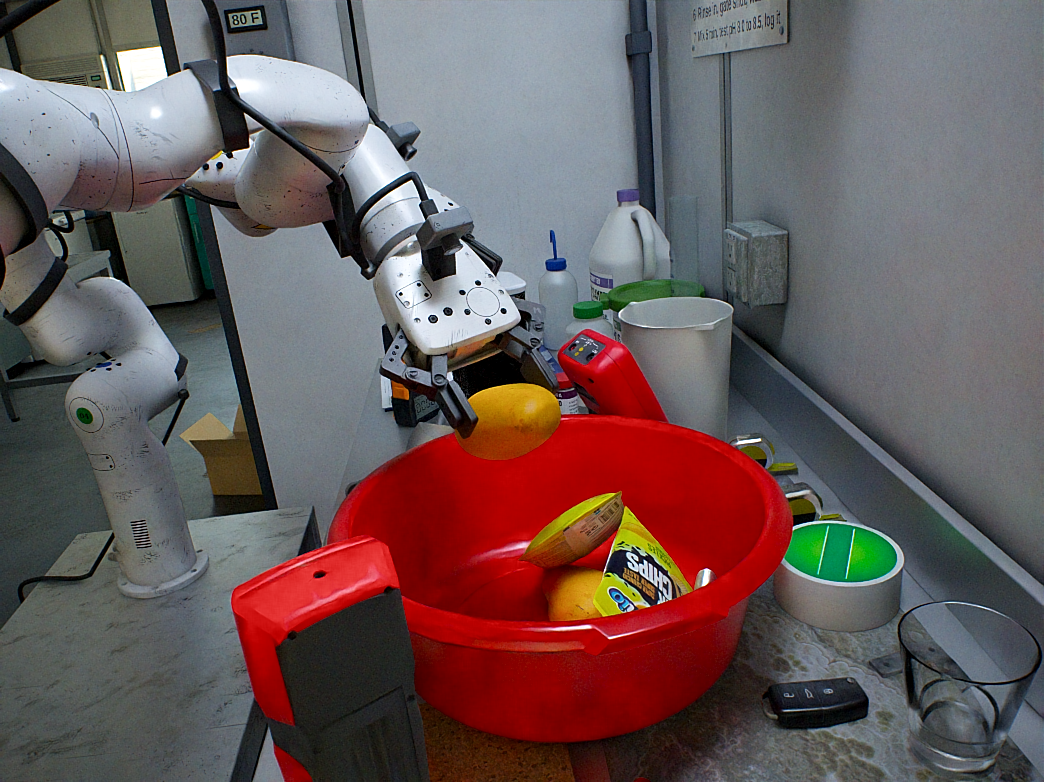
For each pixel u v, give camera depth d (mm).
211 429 3189
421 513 825
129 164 541
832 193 912
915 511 753
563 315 1521
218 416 3934
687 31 1396
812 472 993
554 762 602
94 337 1020
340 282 1743
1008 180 605
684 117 1484
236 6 1491
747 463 732
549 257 1752
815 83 919
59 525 2992
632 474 858
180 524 1108
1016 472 638
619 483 868
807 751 590
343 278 1741
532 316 712
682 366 974
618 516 731
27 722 871
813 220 973
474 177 1684
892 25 740
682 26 1422
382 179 701
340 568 489
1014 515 646
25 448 3794
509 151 1670
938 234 710
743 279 1082
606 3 1582
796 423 1033
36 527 2995
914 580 769
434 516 838
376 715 504
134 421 1021
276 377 1809
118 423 1008
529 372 692
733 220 1276
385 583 486
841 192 890
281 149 644
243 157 794
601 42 1607
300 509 1287
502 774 597
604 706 582
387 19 1569
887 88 764
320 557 500
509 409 626
